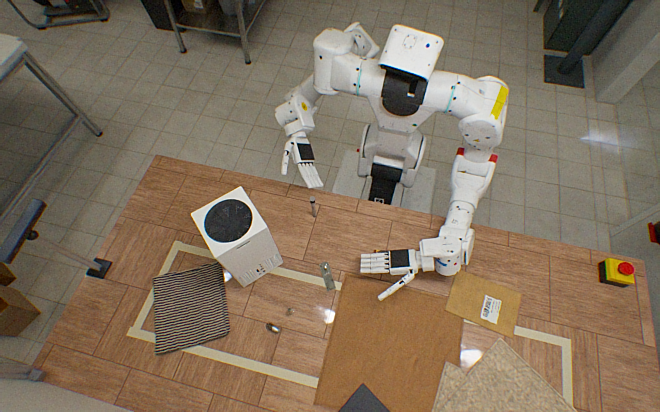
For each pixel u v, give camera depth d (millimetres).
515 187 2218
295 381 1013
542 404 972
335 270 1160
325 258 1179
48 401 844
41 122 2531
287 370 1026
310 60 2770
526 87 2600
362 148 1221
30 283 1993
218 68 2748
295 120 1132
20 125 2522
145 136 2456
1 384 873
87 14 3083
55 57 2839
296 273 1157
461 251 1021
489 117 891
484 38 2849
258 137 2434
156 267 1176
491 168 1124
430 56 789
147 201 1291
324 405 983
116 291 1141
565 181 2231
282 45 2855
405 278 1015
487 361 1024
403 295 1117
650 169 2260
